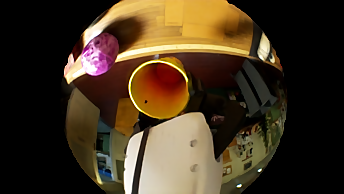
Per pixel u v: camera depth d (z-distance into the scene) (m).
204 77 1.820
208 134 0.074
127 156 0.108
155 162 0.074
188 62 1.535
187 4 0.228
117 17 0.228
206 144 0.067
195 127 0.077
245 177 1.900
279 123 3.203
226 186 2.002
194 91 0.113
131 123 1.709
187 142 0.072
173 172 0.060
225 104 0.089
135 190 0.054
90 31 0.215
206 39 0.363
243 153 3.062
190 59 1.491
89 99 1.910
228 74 1.784
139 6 0.215
